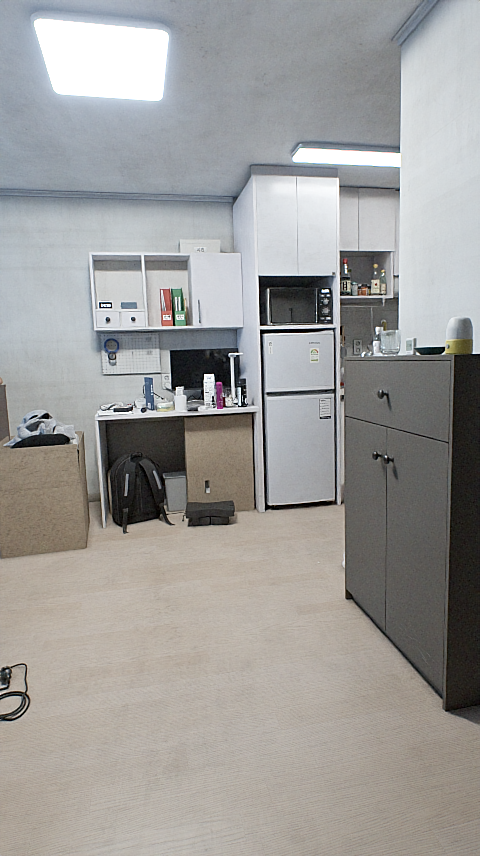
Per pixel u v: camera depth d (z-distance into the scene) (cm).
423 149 186.5
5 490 279.6
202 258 361.5
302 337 340.1
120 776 131.9
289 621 206.1
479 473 143.4
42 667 180.5
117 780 130.6
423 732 143.6
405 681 166.1
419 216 191.7
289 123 266.9
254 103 244.7
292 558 270.2
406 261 202.6
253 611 215.2
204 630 201.5
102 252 349.0
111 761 136.9
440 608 150.7
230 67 213.7
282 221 329.5
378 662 176.8
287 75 221.2
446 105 171.8
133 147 290.3
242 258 364.8
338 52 205.6
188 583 244.2
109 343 379.5
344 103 247.6
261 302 361.3
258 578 247.2
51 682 171.8
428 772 129.9
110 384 385.7
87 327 377.0
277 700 159.0
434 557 152.3
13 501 281.4
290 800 123.1
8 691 167.8
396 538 174.7
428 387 150.0
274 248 330.7
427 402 150.9
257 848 111.3
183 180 346.5
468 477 142.8
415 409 157.7
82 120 256.0
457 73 165.3
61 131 267.3
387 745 139.3
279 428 345.9
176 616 213.2
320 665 176.2
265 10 179.3
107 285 374.8
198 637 196.5
